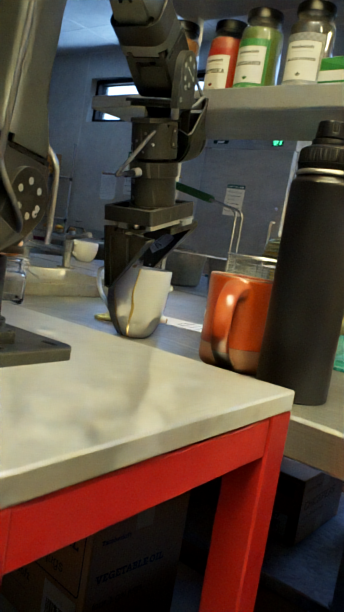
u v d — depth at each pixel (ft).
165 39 2.029
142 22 1.968
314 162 1.762
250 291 2.047
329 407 1.853
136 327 2.463
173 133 2.253
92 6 15.689
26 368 1.272
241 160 13.001
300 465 5.543
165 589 4.051
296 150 12.207
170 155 2.271
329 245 1.750
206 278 7.682
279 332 1.823
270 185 12.523
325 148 1.741
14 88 1.333
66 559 3.620
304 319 1.781
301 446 1.669
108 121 19.805
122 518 0.985
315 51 3.546
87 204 20.079
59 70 21.117
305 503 5.259
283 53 15.268
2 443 0.840
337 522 5.887
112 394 1.179
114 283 2.439
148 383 1.313
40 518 0.823
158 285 2.438
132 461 0.966
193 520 5.432
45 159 1.556
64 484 0.841
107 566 3.573
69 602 3.589
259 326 2.076
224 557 1.478
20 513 0.789
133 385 1.275
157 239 2.602
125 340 1.782
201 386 1.364
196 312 3.786
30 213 1.479
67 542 0.881
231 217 13.157
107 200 19.448
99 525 0.938
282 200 12.334
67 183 20.768
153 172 2.259
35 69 1.447
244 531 1.444
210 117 4.037
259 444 1.378
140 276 2.407
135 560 3.754
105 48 19.185
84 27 17.425
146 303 2.432
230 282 2.035
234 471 1.460
